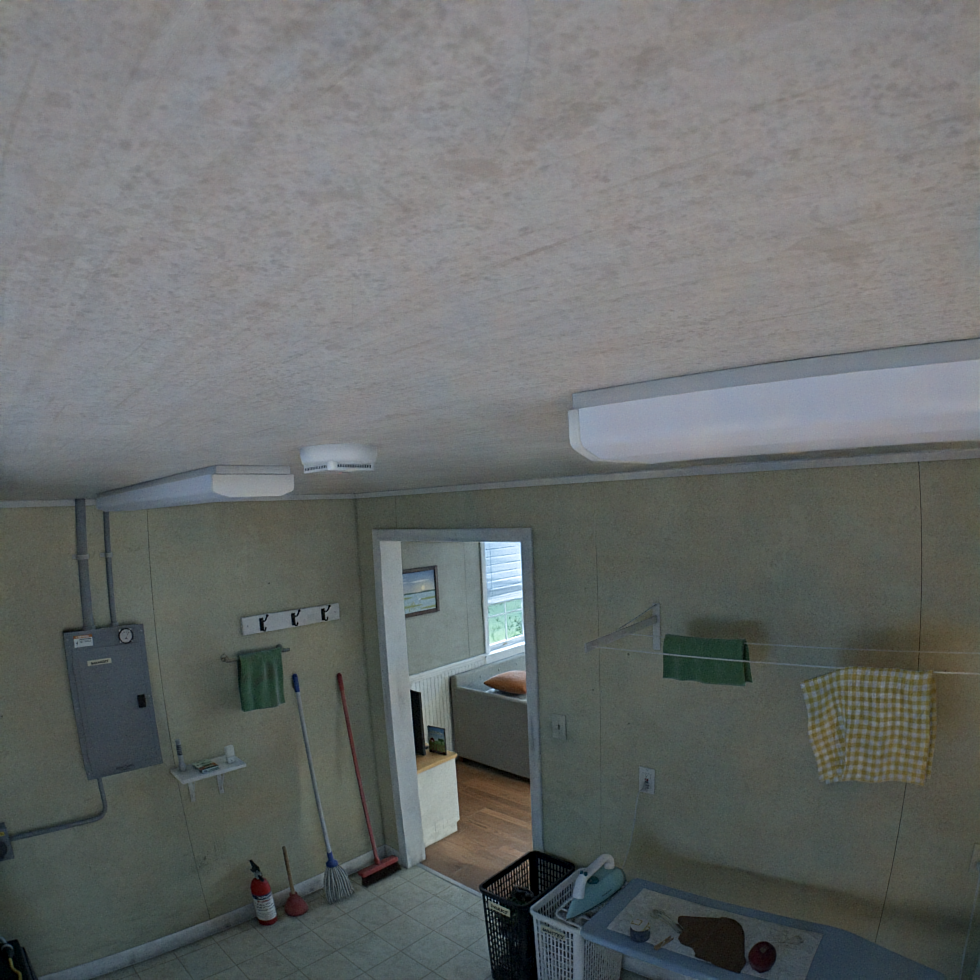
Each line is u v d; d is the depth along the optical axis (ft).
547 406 2.197
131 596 7.810
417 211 0.667
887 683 4.148
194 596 8.606
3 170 0.414
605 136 0.519
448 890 9.858
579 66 0.412
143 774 7.630
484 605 17.455
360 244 0.746
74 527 7.193
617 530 7.604
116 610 7.611
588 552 7.892
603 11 0.346
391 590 10.805
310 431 2.512
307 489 8.408
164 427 2.078
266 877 8.986
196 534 8.693
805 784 5.979
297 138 0.487
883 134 0.464
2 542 6.366
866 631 5.617
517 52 0.394
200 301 0.878
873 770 4.136
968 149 0.456
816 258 0.803
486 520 9.034
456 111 0.472
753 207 0.657
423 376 1.594
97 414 1.686
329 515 10.676
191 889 7.888
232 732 8.893
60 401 1.435
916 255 0.749
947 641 5.046
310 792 9.916
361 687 11.004
